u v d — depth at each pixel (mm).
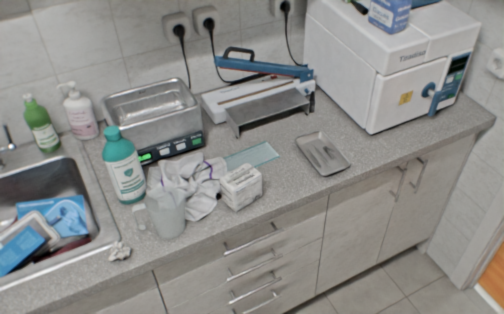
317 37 1580
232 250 1325
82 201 1375
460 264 2107
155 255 1175
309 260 1714
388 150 1488
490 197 1807
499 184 1742
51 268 1132
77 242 1324
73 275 1126
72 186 1484
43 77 1333
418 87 1467
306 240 1599
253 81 1617
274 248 1521
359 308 2100
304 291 1877
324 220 1570
